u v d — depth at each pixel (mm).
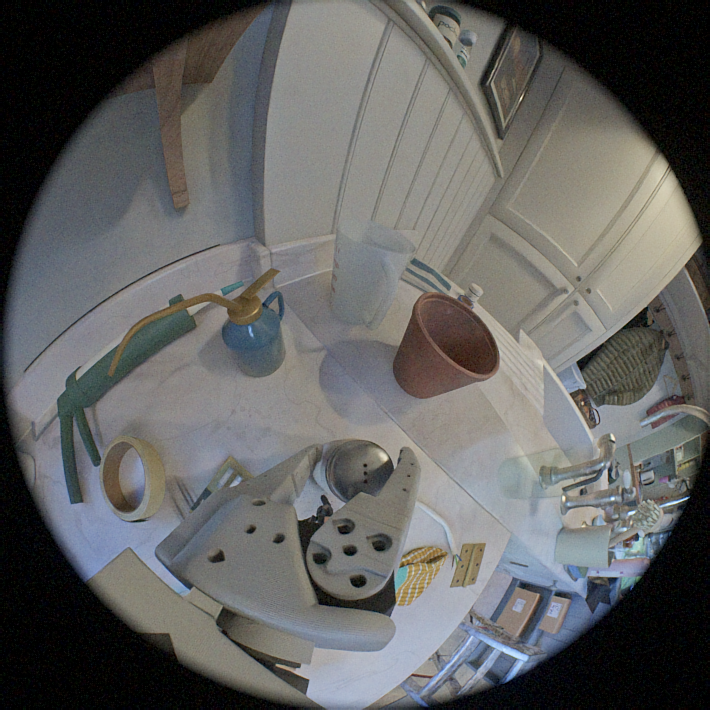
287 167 161
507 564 223
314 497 145
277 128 108
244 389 188
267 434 169
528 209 553
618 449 635
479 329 210
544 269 645
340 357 249
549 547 111
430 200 429
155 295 164
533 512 159
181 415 144
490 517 155
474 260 944
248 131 112
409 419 221
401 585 90
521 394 310
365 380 239
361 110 132
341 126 145
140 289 138
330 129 142
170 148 57
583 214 340
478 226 804
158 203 102
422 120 180
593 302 482
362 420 207
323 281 336
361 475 81
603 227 284
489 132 236
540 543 120
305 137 137
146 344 137
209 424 152
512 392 305
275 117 94
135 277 132
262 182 162
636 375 469
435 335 258
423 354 169
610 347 638
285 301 285
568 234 457
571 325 639
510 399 291
